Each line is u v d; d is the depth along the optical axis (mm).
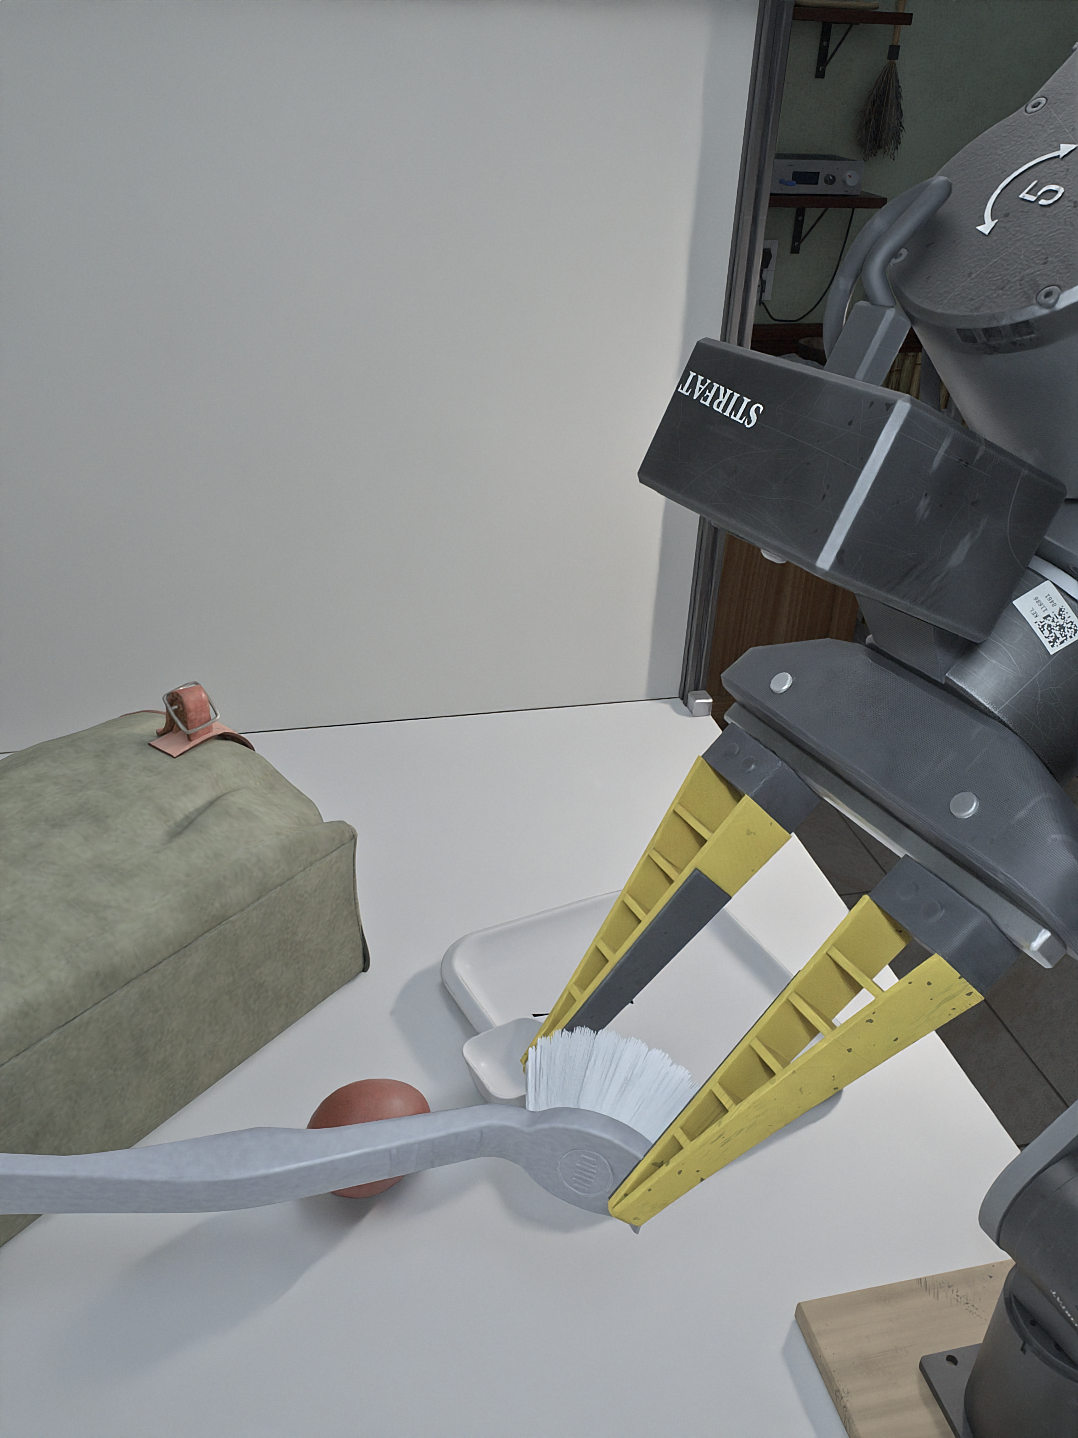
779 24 873
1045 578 254
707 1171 260
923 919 244
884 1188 681
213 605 1007
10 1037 584
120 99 813
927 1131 718
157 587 988
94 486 936
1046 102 232
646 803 1005
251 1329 592
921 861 258
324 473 973
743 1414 567
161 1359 578
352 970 793
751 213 931
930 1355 579
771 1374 584
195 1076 698
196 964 676
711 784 314
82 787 716
